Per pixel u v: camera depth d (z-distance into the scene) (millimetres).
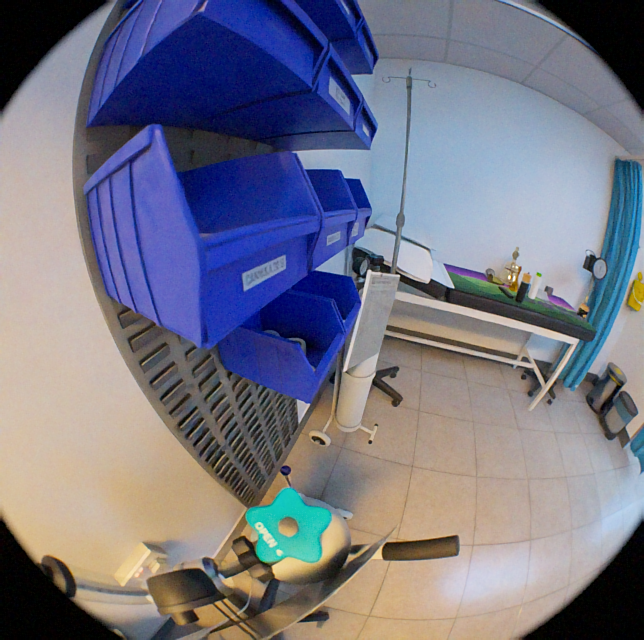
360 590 400
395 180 1336
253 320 467
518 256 1118
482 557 406
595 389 911
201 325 107
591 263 732
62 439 118
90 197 114
